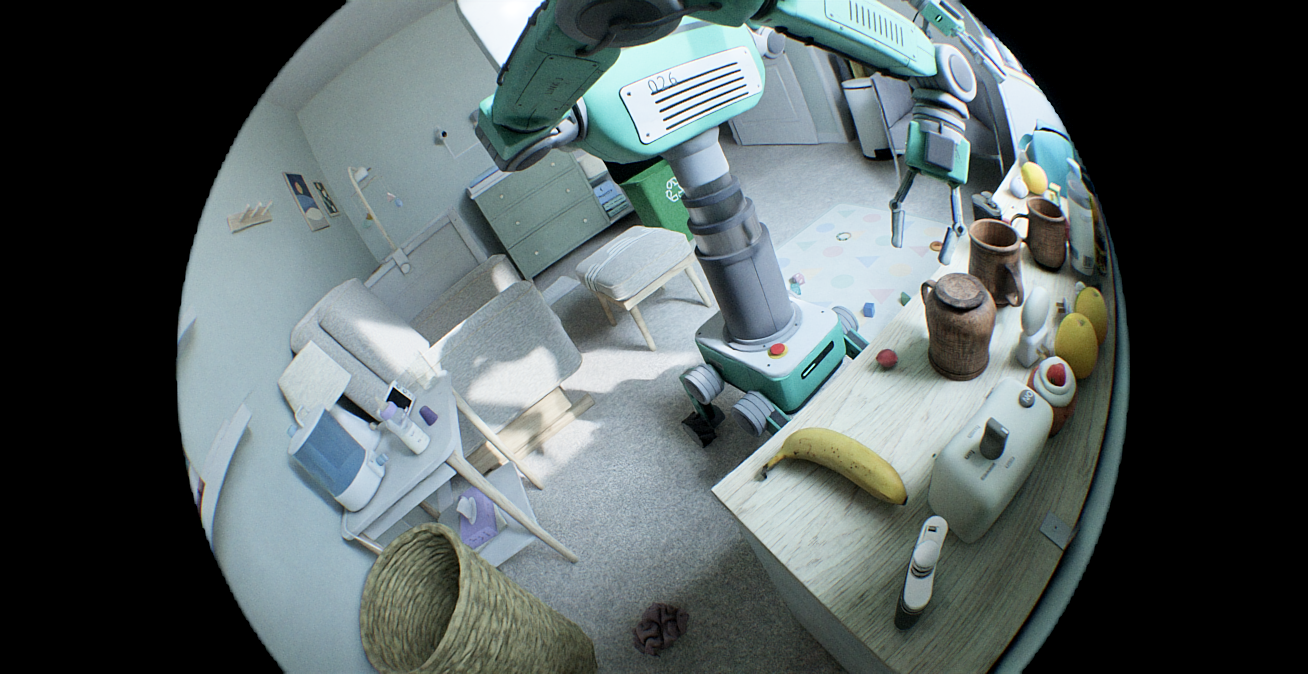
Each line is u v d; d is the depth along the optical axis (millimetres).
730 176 750
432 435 912
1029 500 243
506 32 537
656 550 1106
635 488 1310
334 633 532
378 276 1709
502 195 2672
